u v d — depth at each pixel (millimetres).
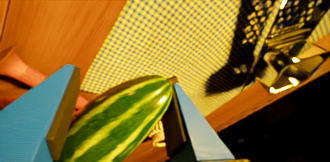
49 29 183
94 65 232
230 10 212
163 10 193
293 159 1277
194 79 306
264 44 230
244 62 299
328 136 1143
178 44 236
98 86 267
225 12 213
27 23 173
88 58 223
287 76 287
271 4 218
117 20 191
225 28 232
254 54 253
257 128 1422
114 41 211
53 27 182
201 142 54
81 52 213
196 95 350
